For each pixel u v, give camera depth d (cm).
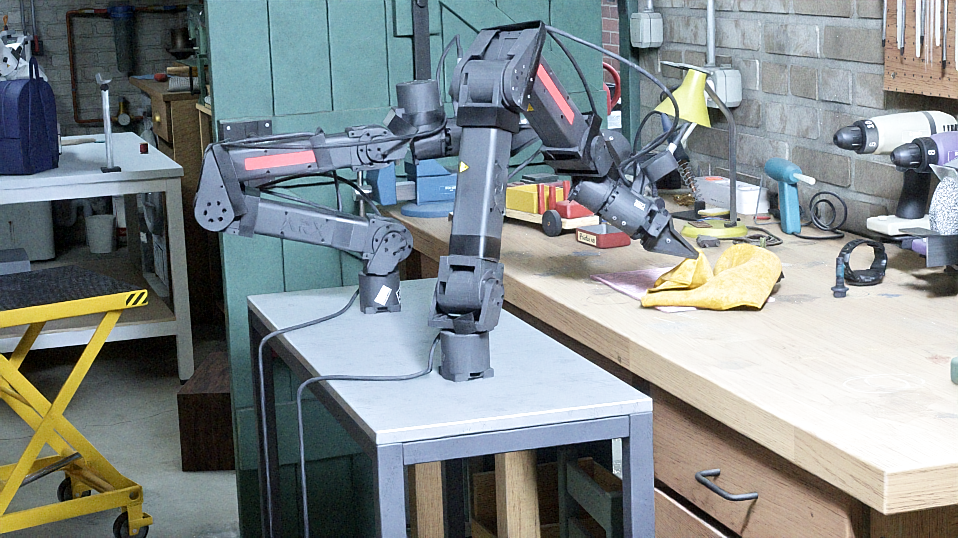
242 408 372.3
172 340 651.8
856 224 301.9
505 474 300.0
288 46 364.7
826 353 216.7
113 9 856.7
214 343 644.0
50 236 830.8
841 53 301.3
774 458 194.4
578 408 201.3
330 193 373.4
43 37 859.9
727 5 341.9
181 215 573.1
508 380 214.9
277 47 363.8
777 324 233.7
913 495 170.8
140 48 875.1
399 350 233.1
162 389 578.9
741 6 336.3
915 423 184.7
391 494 196.3
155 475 483.6
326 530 385.5
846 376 205.2
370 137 252.5
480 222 215.6
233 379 371.6
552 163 239.9
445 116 255.2
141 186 567.4
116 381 592.3
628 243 297.0
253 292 370.2
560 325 255.3
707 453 211.7
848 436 181.0
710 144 355.4
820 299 248.4
